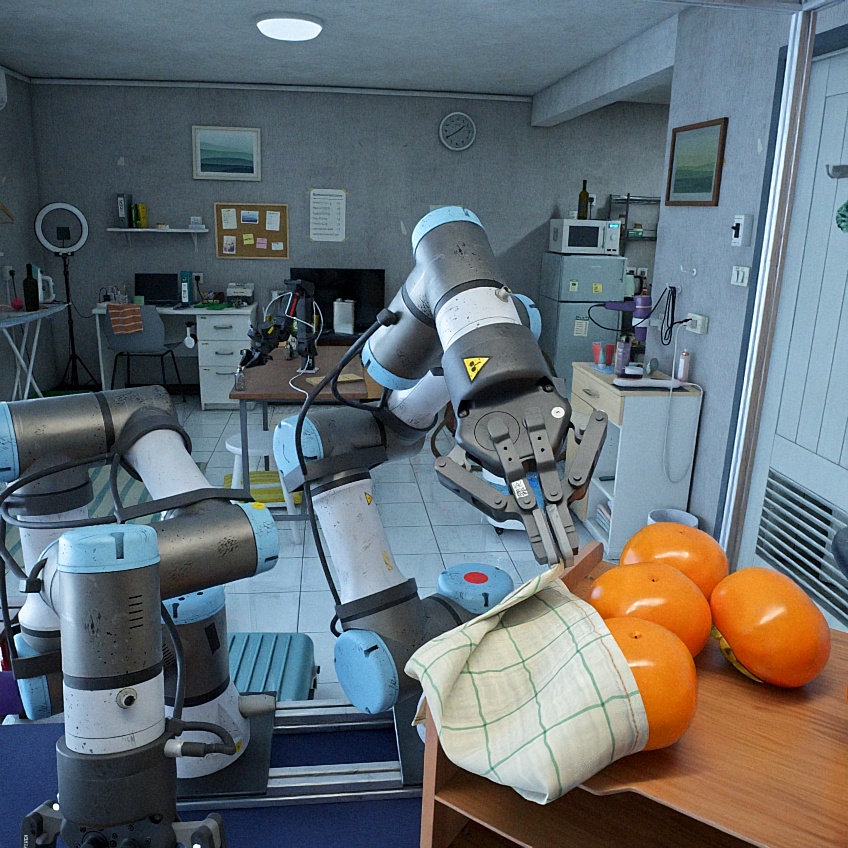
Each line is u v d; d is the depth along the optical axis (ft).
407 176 18.487
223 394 17.629
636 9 10.450
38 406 2.217
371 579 2.512
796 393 8.456
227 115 17.565
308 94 17.660
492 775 1.230
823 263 7.936
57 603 1.550
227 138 17.678
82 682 1.478
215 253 18.432
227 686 2.749
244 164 17.894
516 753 1.216
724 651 1.497
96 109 17.158
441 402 2.605
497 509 1.575
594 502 11.314
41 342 17.733
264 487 11.314
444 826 1.513
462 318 1.772
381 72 15.836
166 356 18.995
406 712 3.040
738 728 1.379
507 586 2.726
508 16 11.100
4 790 2.683
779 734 1.364
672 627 1.452
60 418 2.221
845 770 1.273
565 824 1.381
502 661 1.448
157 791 1.516
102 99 17.114
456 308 1.794
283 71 15.936
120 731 1.485
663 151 19.089
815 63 7.933
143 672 1.524
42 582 1.726
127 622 1.499
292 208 18.361
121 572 1.495
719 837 1.357
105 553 1.483
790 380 8.568
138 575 1.521
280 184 18.164
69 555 1.487
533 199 19.032
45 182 17.463
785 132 2.683
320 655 8.041
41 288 15.672
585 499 11.287
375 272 18.483
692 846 1.336
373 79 16.687
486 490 1.597
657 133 18.940
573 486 1.576
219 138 17.655
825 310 7.919
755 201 8.693
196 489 2.033
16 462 2.150
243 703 2.802
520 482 1.591
